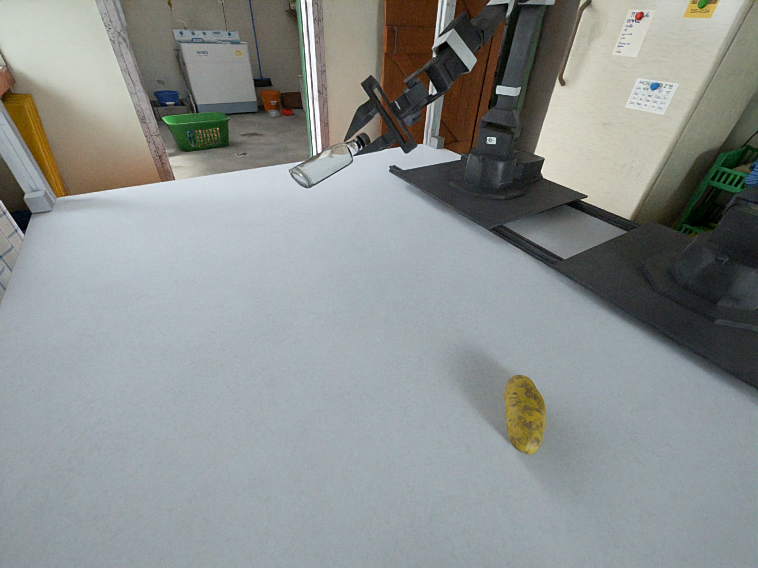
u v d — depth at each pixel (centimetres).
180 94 463.5
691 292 57.9
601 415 42.8
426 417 41.5
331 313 55.3
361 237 74.8
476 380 46.2
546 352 50.6
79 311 53.3
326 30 203.7
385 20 204.6
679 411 43.7
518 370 47.8
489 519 33.3
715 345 49.5
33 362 45.5
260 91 482.6
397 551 31.0
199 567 29.5
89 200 83.4
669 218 181.0
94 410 40.5
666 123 132.2
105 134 175.7
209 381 44.3
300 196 90.3
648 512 34.3
